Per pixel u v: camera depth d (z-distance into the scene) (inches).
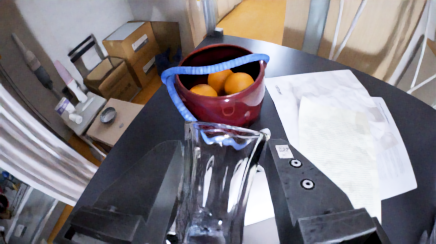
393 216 9.09
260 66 13.83
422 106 14.32
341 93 17.00
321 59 20.77
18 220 25.53
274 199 3.86
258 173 11.21
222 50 16.95
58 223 38.45
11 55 29.00
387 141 12.99
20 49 30.00
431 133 11.94
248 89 12.56
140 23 56.58
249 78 14.04
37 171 25.29
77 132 37.90
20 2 24.87
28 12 28.74
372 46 32.50
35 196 33.97
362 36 32.50
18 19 26.78
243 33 81.79
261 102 14.85
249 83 13.84
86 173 36.03
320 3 33.28
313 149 13.99
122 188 3.50
